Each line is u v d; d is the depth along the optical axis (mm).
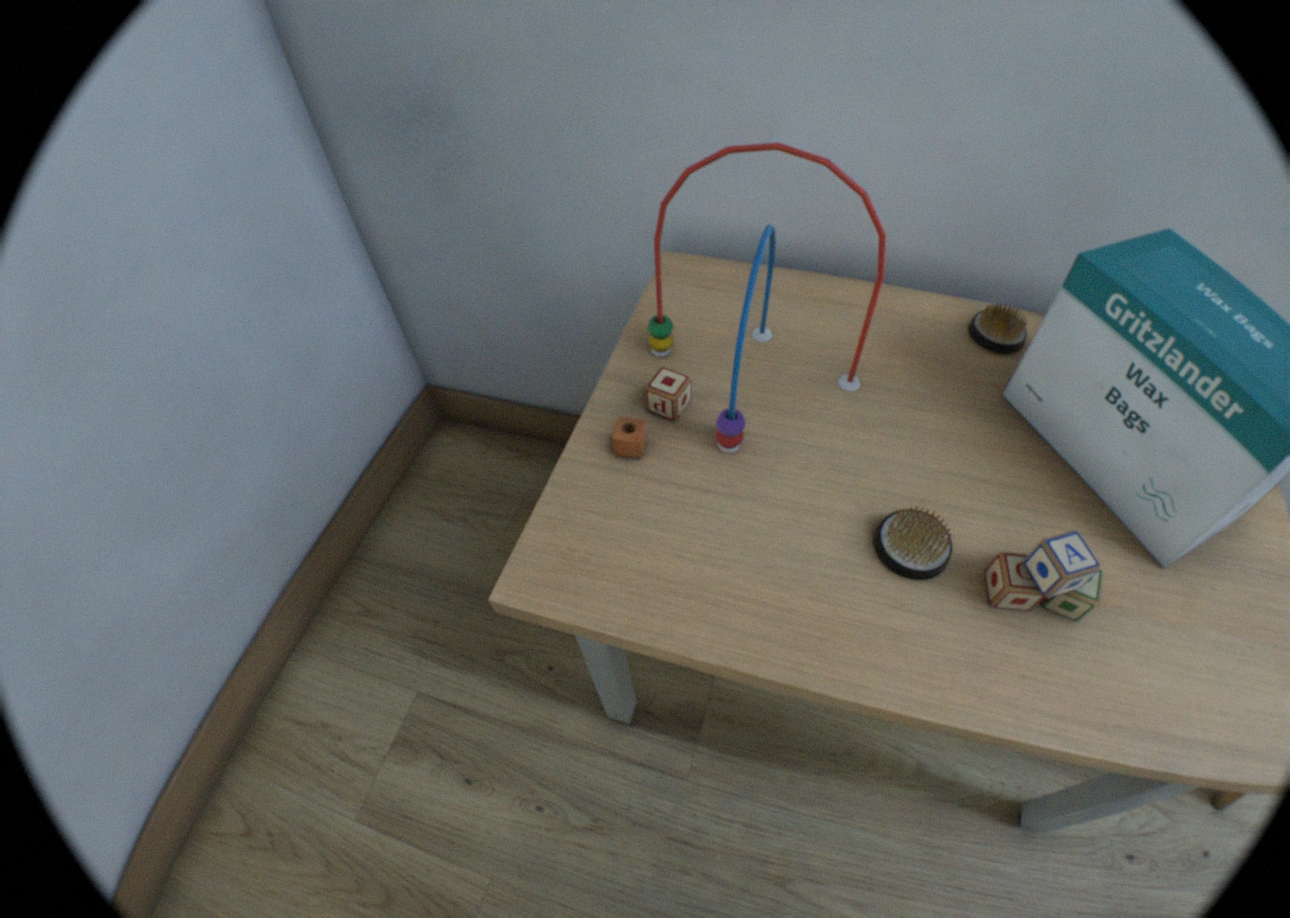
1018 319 667
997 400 594
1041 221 611
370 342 1007
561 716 888
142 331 619
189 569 746
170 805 743
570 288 887
